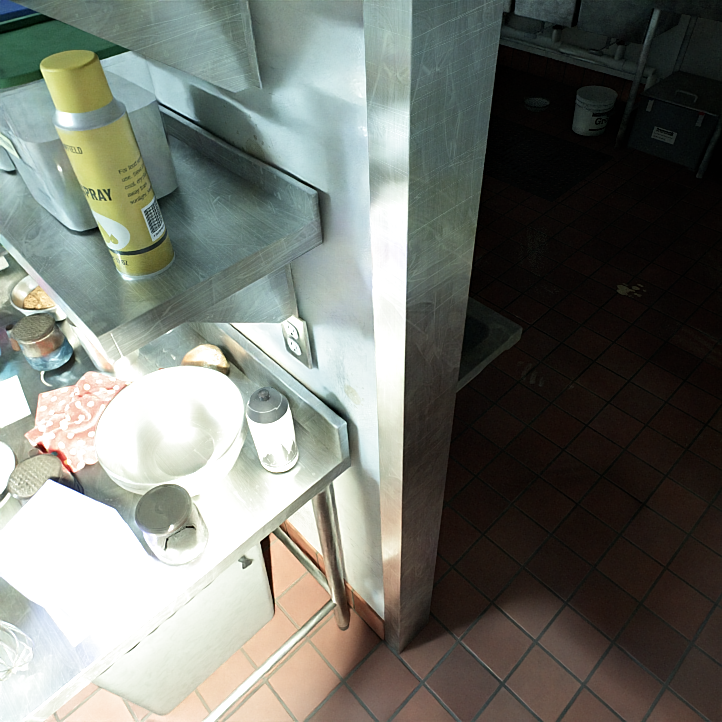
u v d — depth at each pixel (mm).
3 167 821
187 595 927
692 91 3416
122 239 607
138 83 924
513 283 2810
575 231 3086
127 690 1329
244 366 1193
